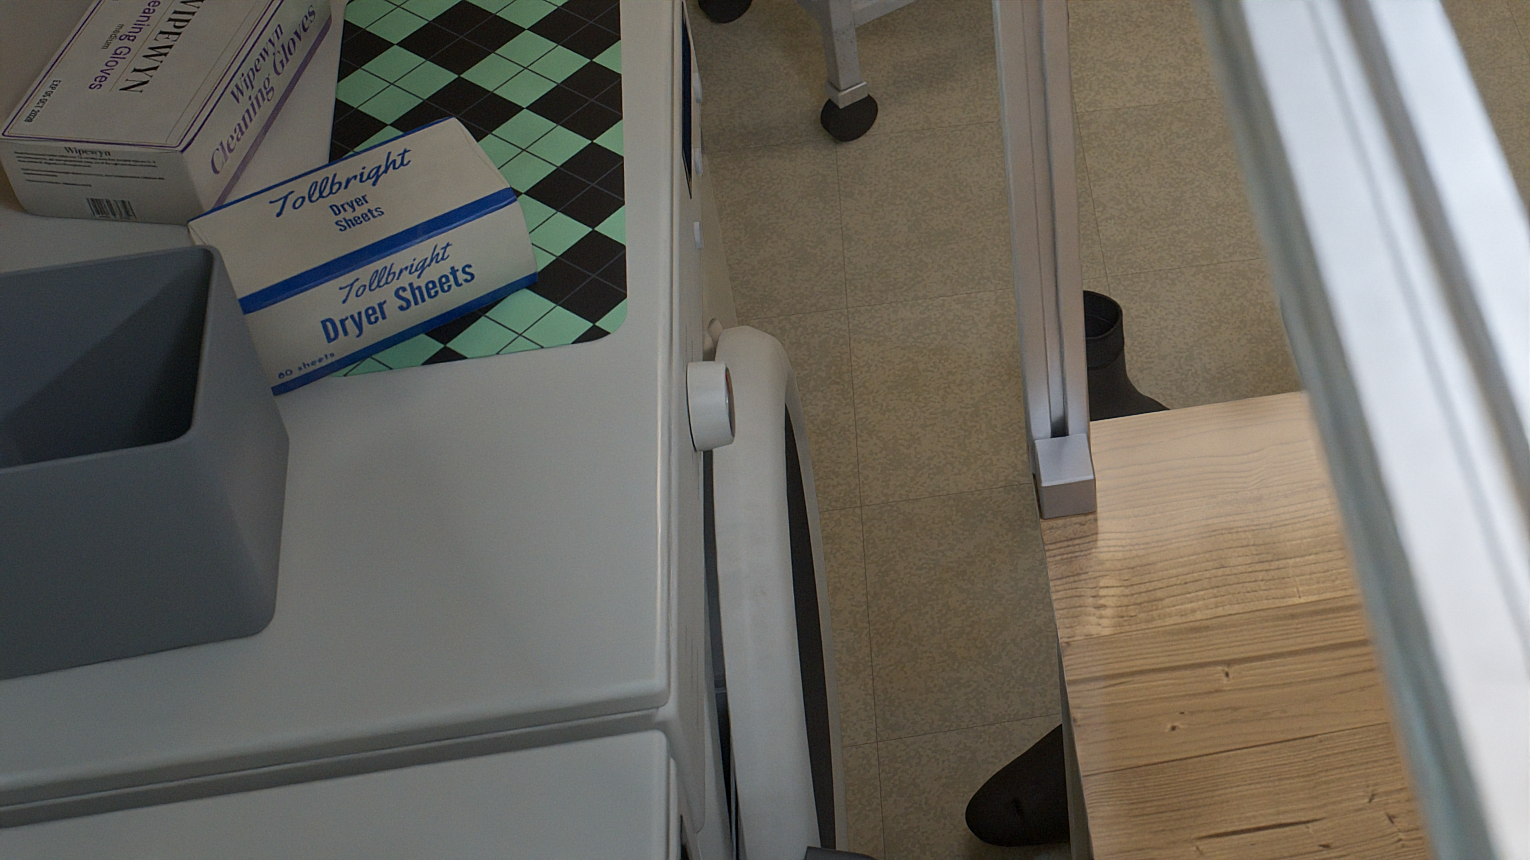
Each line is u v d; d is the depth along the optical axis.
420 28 1.732
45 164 1.544
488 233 1.499
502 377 1.488
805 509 2.046
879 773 2.401
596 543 1.395
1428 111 0.456
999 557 2.610
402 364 1.490
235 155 1.600
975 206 3.022
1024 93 1.423
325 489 1.416
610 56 1.718
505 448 1.445
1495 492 0.398
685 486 1.504
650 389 1.486
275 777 1.304
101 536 1.258
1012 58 1.404
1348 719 1.502
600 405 1.474
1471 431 0.408
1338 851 1.432
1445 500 0.384
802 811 1.640
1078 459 1.605
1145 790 1.458
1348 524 0.422
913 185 3.046
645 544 1.396
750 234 2.967
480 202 1.494
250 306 1.420
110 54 1.600
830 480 2.680
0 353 1.349
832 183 3.042
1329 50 0.482
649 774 1.282
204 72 1.591
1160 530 1.608
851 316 2.870
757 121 3.124
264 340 1.436
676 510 1.452
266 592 1.331
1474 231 0.432
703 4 3.235
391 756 1.313
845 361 2.815
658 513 1.414
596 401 1.476
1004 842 2.293
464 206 1.491
